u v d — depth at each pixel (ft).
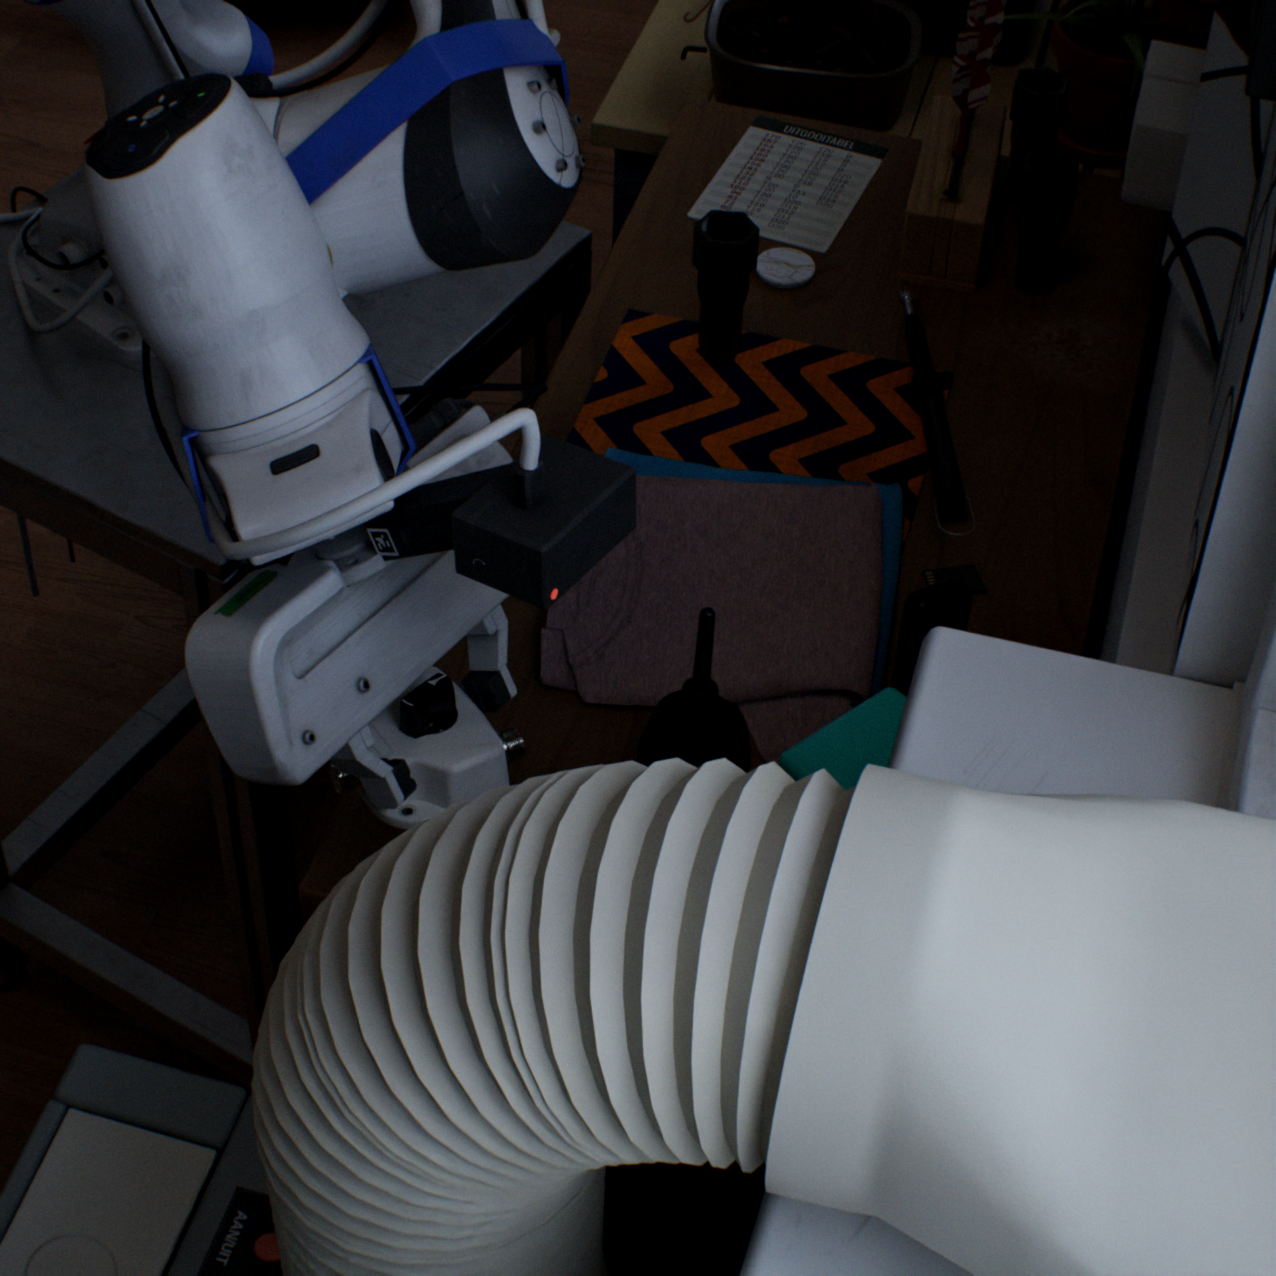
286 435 3.273
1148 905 2.396
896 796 2.329
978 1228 2.187
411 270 3.450
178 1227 3.957
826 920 2.224
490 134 3.280
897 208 5.414
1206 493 3.043
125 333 5.616
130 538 5.244
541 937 2.314
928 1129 2.190
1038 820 2.391
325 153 3.358
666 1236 4.515
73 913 7.483
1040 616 4.492
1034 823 2.385
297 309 3.243
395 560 3.428
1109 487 4.756
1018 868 2.322
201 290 3.182
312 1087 2.538
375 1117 2.492
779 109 5.939
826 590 4.430
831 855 2.284
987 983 2.220
